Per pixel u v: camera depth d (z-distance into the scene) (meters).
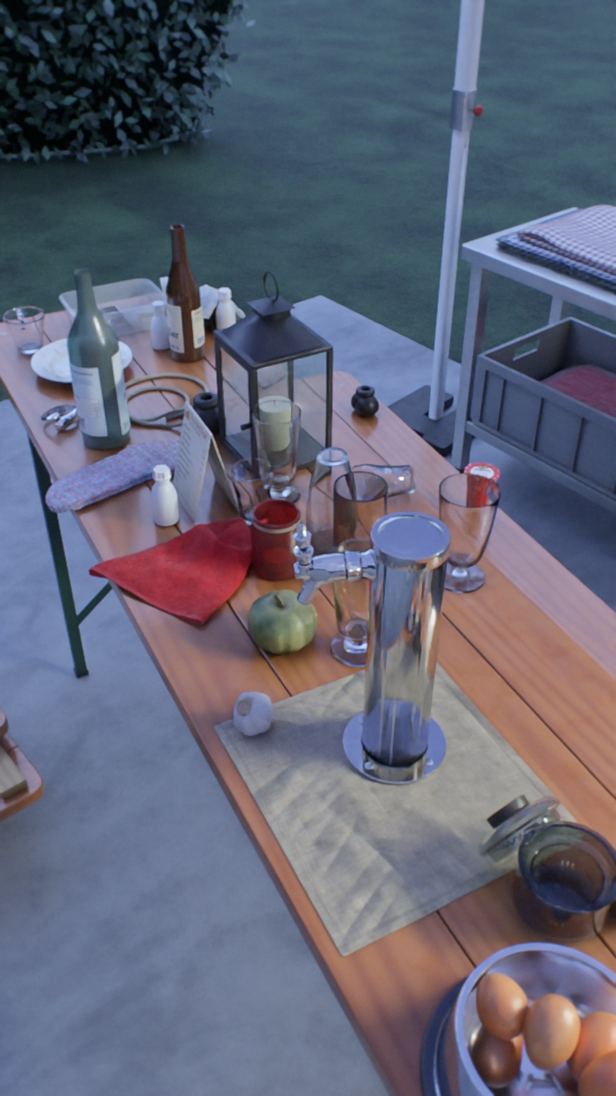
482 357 2.686
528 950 0.853
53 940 1.767
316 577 0.959
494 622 1.305
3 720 1.870
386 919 0.958
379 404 2.377
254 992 1.692
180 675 1.225
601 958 0.928
